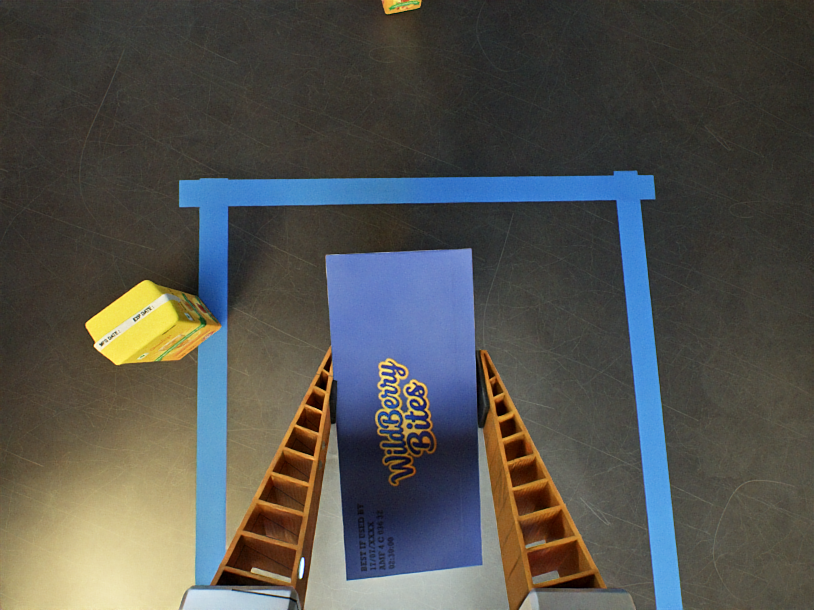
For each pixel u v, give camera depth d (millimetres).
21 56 449
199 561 422
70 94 450
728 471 477
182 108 459
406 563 195
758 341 494
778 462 483
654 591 459
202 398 436
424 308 185
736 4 529
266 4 477
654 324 485
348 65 479
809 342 499
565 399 468
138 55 460
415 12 492
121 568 416
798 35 533
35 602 407
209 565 423
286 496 153
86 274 436
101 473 422
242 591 116
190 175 454
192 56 465
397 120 479
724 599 465
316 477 151
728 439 481
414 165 476
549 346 472
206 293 445
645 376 478
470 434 193
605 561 457
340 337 183
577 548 138
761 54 527
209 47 467
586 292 481
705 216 501
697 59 518
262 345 445
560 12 508
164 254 445
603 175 495
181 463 429
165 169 452
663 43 516
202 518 426
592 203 491
